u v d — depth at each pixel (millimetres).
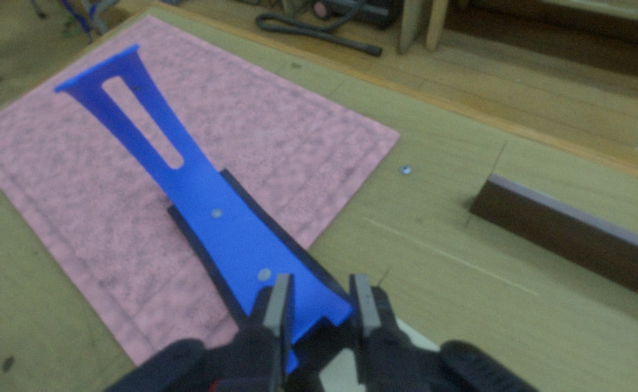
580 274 185
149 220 236
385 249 207
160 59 337
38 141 295
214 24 366
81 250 230
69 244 234
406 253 204
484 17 1574
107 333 201
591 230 169
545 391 160
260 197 234
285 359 103
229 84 303
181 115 289
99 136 288
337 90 287
